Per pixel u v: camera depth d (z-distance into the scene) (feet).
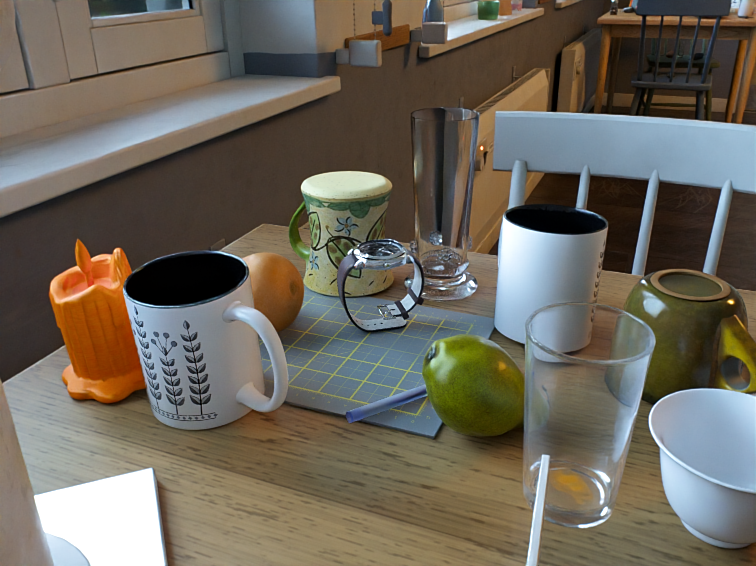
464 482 1.375
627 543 1.226
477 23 7.328
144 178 2.821
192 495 1.352
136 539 1.212
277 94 3.548
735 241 9.012
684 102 16.681
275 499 1.339
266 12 4.015
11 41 0.975
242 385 1.544
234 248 2.520
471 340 1.463
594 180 11.568
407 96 5.433
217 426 1.544
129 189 2.751
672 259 8.508
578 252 1.719
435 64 5.935
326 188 2.036
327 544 1.233
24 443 1.507
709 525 1.160
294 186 3.981
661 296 1.554
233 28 4.047
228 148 3.328
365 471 1.409
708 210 10.123
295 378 1.710
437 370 1.418
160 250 2.980
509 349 1.841
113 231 2.705
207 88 3.756
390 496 1.342
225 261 1.614
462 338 1.469
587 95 13.608
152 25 3.451
